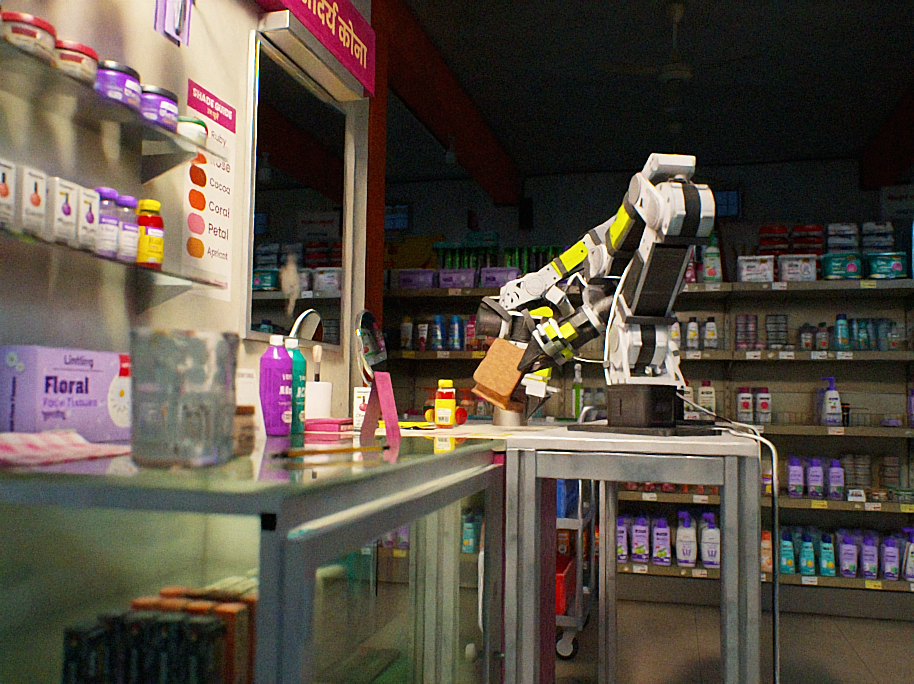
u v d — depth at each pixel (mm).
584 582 4093
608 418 1281
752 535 1014
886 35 5248
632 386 1241
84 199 944
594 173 8325
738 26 5154
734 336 4365
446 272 4381
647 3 4873
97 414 993
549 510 1708
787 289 3906
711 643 3339
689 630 3523
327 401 1609
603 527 1999
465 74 5988
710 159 8004
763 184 7905
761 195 7903
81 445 859
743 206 7928
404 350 4468
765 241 4499
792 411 4270
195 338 629
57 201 899
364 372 3666
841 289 3941
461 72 5952
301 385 1269
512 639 1094
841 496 3833
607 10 4969
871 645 3345
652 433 1179
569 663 3059
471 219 7443
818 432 3833
